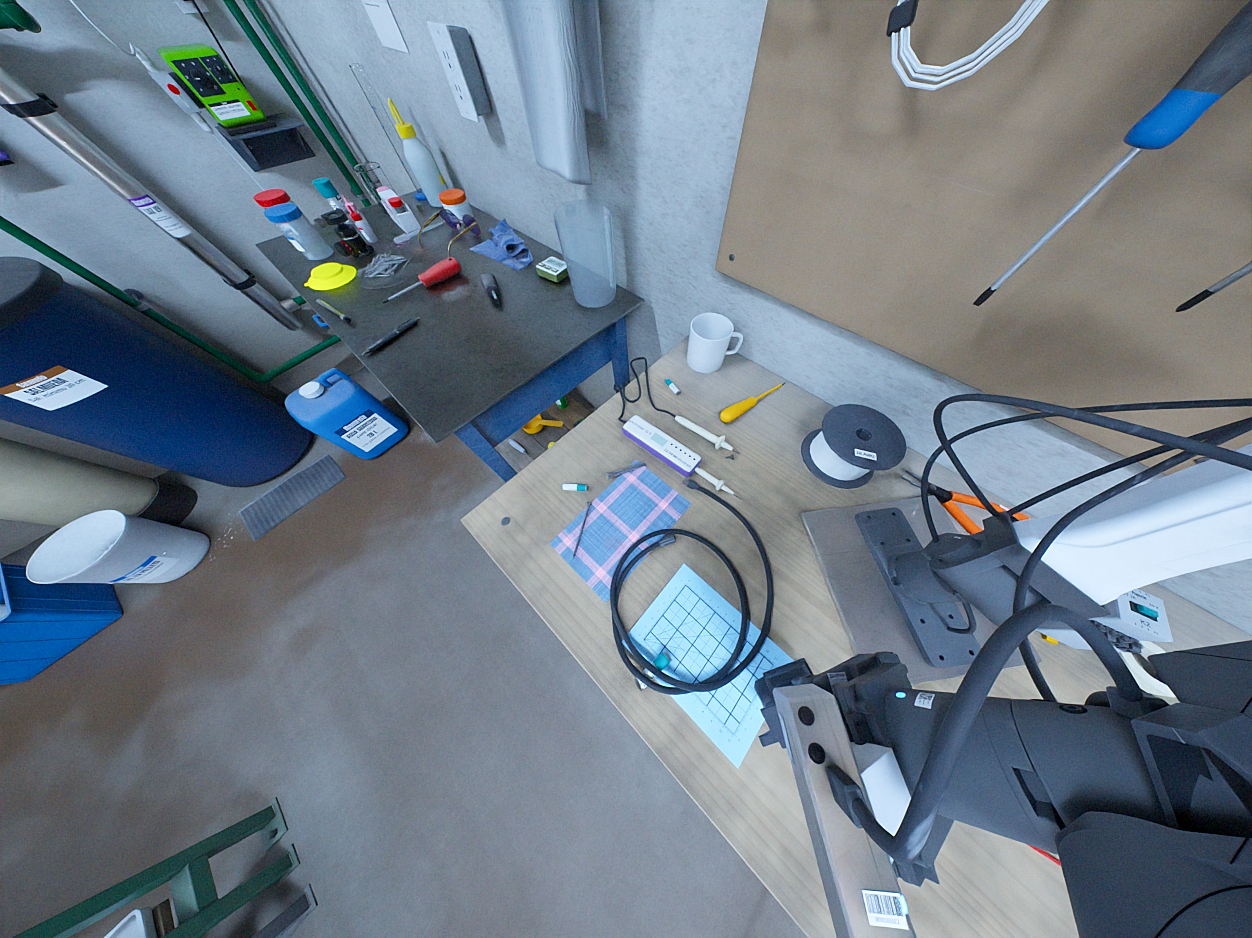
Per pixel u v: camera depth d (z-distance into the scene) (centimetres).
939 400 42.9
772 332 53.4
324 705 100.9
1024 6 19.7
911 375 43.2
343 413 125.4
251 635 110.9
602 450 49.8
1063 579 23.1
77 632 106.8
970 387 39.5
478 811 88.8
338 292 68.2
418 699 101.7
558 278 69.1
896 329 39.3
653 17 36.2
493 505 45.0
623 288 69.0
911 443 49.9
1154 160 21.8
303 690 102.9
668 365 59.6
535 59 40.5
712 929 78.3
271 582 119.9
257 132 101.1
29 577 96.9
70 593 107.6
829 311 43.3
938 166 28.4
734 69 34.5
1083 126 22.7
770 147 35.6
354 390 127.8
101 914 60.3
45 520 105.8
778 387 56.2
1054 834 12.0
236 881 82.2
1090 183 24.0
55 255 91.6
